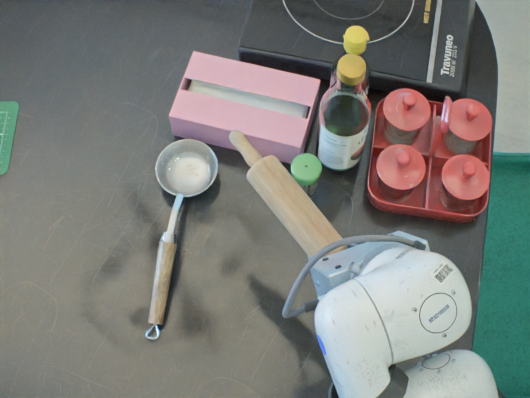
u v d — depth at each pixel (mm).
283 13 1243
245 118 1170
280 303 1120
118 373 1080
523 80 2140
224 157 1212
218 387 1073
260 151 1197
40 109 1249
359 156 1170
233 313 1115
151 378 1078
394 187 1108
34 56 1291
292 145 1152
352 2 1252
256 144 1179
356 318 593
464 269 1138
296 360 1088
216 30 1305
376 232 1162
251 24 1235
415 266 606
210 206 1180
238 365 1085
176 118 1173
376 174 1196
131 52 1290
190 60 1211
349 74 982
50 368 1082
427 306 590
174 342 1098
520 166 1492
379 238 680
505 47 2184
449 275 598
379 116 1233
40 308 1117
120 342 1098
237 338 1101
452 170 1115
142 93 1258
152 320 1091
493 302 1425
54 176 1201
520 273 1446
